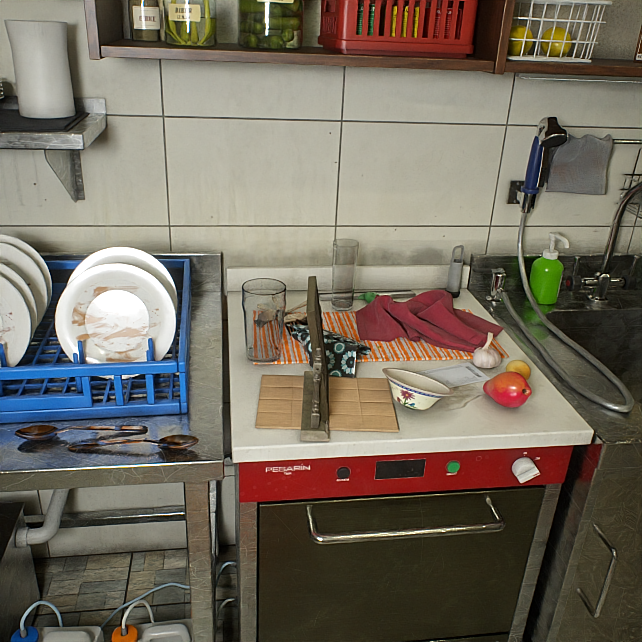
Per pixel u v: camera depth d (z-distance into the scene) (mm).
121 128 1415
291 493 1101
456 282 1586
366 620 1266
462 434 1071
